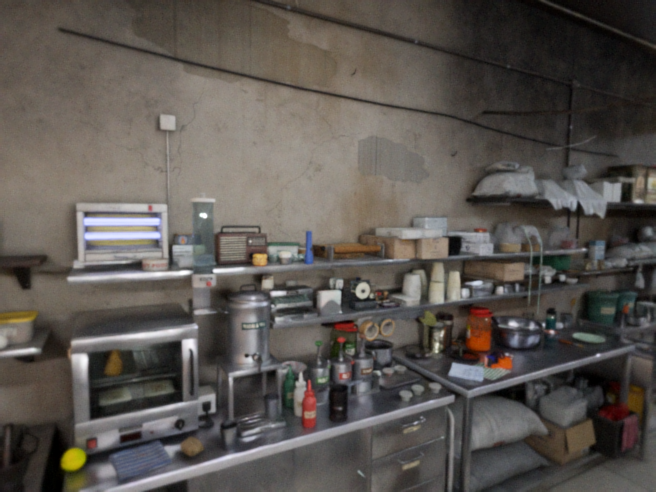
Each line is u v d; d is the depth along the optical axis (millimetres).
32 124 1758
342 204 2524
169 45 1985
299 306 2105
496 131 3116
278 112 2279
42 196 1796
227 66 2125
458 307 3080
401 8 2611
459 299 2575
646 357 2938
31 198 1778
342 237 2544
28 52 1731
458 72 2884
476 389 2197
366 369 2109
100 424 1512
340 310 2197
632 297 3760
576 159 3628
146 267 1730
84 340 1464
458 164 2958
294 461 1769
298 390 1866
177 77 2016
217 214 2165
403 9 2618
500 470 2474
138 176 1971
